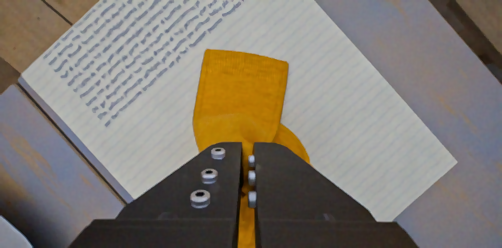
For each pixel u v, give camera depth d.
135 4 0.245
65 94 0.250
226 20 0.246
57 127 0.255
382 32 0.245
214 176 0.097
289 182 0.099
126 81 0.249
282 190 0.094
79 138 0.251
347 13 0.245
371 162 0.248
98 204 0.254
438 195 0.250
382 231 0.064
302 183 0.099
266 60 0.240
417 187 0.249
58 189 0.254
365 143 0.248
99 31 0.246
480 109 0.247
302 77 0.247
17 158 0.254
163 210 0.081
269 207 0.084
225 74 0.240
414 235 0.252
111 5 0.245
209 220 0.067
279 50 0.246
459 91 0.246
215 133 0.181
